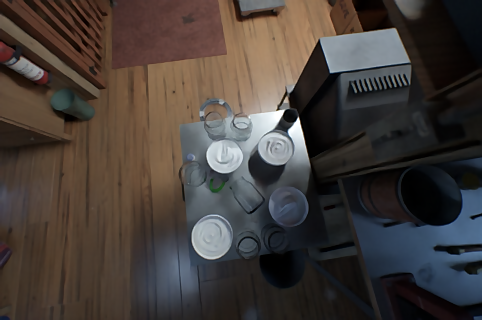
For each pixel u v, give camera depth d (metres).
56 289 1.309
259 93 1.675
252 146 0.741
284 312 1.264
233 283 1.310
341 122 0.676
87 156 1.545
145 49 1.796
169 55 1.776
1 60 1.034
